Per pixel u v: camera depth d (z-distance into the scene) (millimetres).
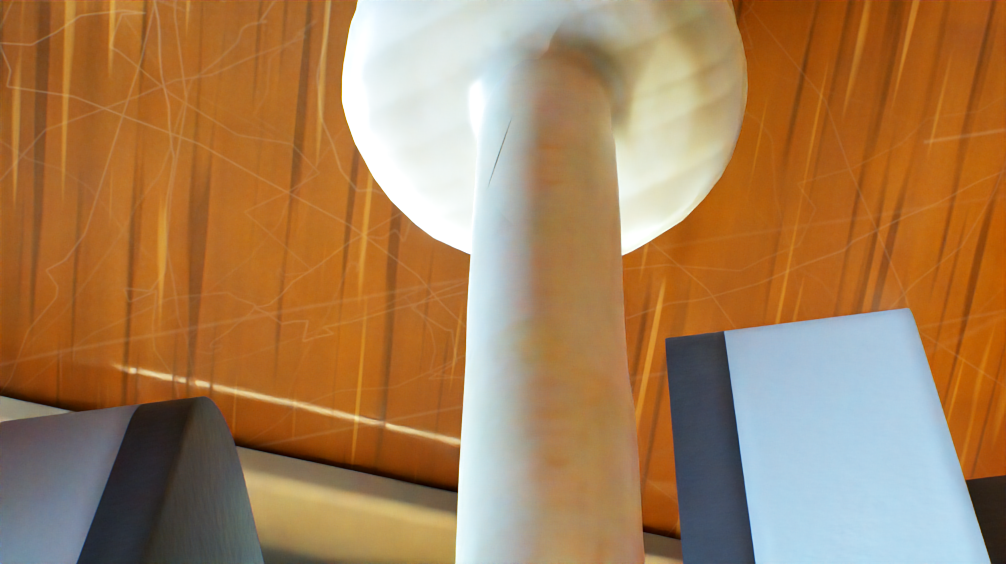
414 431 161
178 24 147
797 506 56
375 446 162
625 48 120
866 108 150
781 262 155
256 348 158
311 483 159
